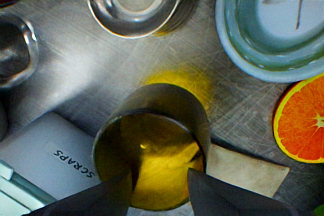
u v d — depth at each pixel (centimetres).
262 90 18.3
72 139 24.0
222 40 15.3
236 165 21.9
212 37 17.2
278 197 23.7
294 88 17.0
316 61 14.8
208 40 17.4
